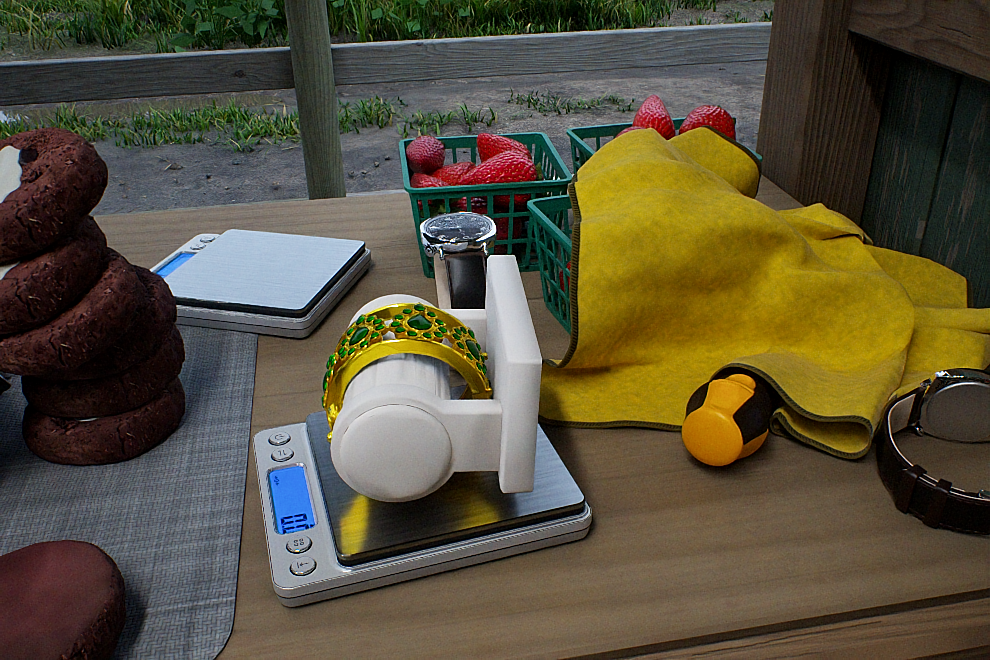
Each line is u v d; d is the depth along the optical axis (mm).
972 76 539
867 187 732
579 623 332
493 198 563
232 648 324
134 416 416
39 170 358
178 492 399
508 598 343
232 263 565
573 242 446
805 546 366
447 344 403
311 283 539
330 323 536
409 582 351
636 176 473
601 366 480
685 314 476
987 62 524
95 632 302
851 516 381
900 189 692
